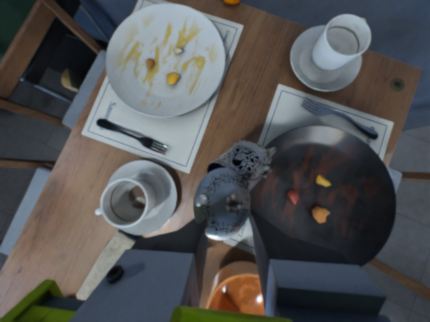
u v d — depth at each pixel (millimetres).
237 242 290
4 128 1102
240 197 111
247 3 427
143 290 53
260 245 82
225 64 320
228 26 326
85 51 973
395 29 353
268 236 81
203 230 90
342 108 307
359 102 308
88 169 308
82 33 568
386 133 301
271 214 272
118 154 310
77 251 296
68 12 598
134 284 56
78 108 614
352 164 273
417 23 329
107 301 51
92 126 315
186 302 55
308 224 274
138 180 246
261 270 80
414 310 949
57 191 306
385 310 953
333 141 270
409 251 977
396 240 984
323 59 267
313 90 312
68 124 609
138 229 283
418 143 1031
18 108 498
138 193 288
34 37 473
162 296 51
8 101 474
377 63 313
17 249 299
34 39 474
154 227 281
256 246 94
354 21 255
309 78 308
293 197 268
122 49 308
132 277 58
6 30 515
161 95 308
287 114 308
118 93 293
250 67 319
